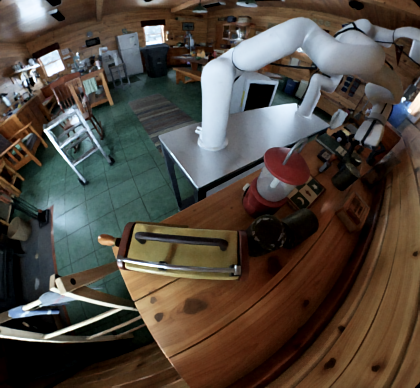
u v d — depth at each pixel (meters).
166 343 0.208
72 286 0.181
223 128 0.476
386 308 0.104
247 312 0.252
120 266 0.181
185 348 0.205
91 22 2.257
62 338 0.278
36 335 0.190
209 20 4.096
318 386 0.076
